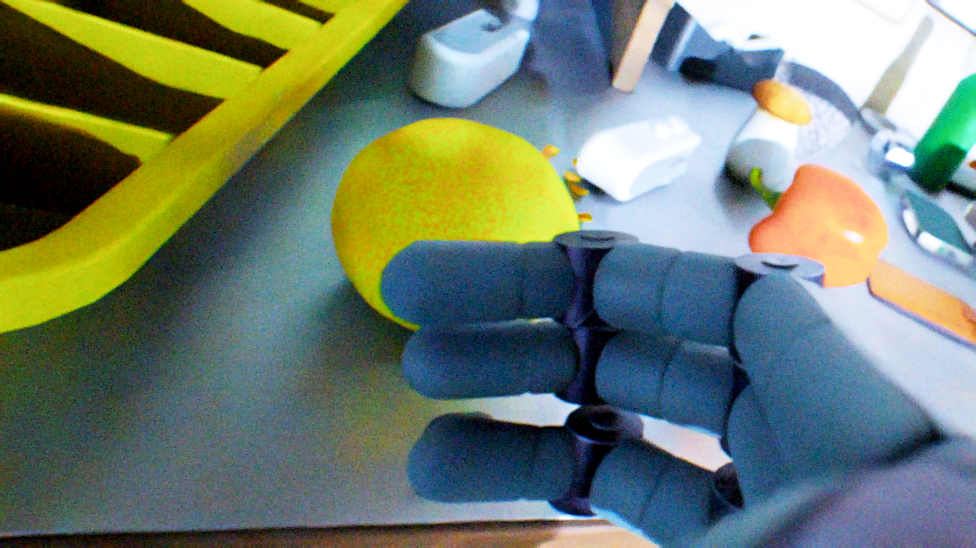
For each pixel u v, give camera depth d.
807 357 0.056
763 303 0.073
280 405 0.159
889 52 0.896
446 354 0.086
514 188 0.186
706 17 0.767
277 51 0.249
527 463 0.090
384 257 0.166
